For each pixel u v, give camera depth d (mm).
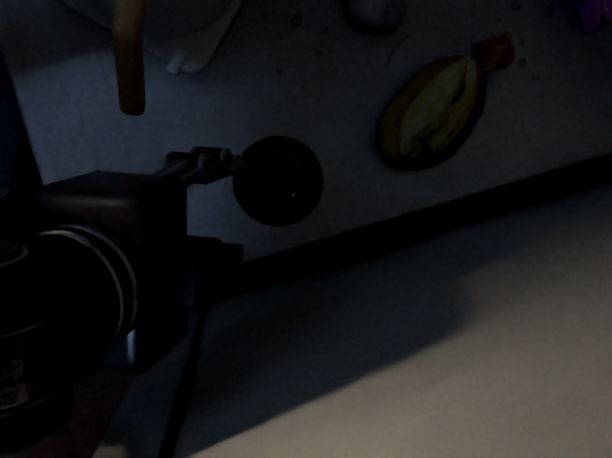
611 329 303
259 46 700
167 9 579
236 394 368
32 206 1555
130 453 331
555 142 735
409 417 272
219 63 697
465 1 719
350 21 708
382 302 486
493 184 730
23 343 259
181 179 436
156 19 597
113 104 688
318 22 705
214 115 698
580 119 736
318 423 293
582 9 712
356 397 312
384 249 729
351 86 711
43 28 678
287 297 612
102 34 684
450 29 718
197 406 367
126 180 377
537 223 619
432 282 503
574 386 256
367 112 713
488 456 222
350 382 335
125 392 1593
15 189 1374
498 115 727
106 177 384
